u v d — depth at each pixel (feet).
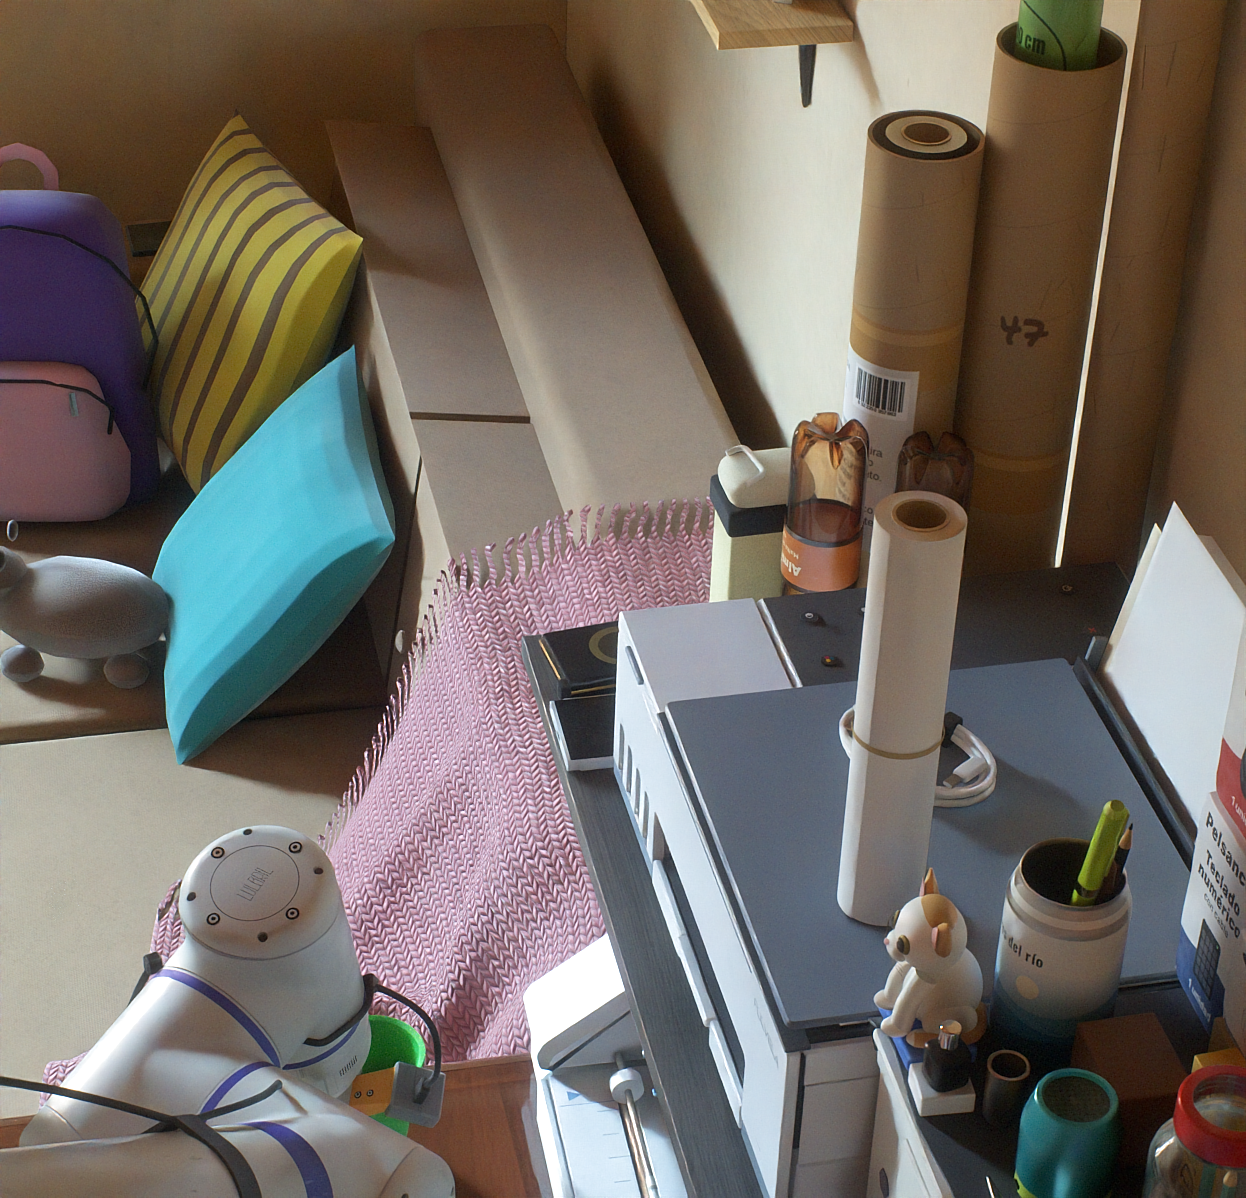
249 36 13.138
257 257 11.385
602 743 6.866
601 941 7.819
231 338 11.430
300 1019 6.069
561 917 8.309
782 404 10.187
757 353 10.472
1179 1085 4.968
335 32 13.214
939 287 6.493
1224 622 5.896
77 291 11.337
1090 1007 5.101
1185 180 6.306
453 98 12.035
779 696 6.233
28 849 10.218
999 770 6.053
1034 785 6.016
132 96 13.182
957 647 6.471
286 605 10.383
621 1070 7.622
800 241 9.759
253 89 13.286
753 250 10.396
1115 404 6.616
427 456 10.128
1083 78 6.232
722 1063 5.964
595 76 12.889
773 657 6.422
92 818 10.367
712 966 5.966
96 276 11.332
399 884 9.077
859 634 6.498
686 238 11.426
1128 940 5.637
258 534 10.576
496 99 12.038
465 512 9.872
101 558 11.679
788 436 10.145
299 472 10.589
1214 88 6.300
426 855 9.044
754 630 6.502
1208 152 6.362
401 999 6.386
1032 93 6.268
